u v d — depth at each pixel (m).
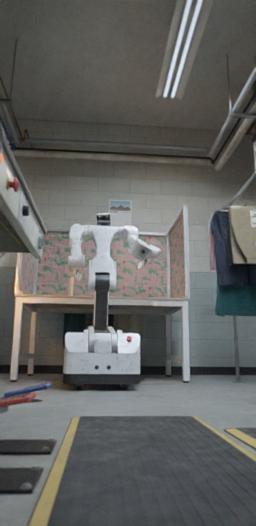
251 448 1.001
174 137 4.897
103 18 3.298
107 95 4.306
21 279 3.363
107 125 4.858
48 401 1.880
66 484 0.685
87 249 4.163
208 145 4.911
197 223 4.649
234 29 3.394
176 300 3.251
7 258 4.359
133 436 1.076
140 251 2.844
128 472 0.757
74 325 4.104
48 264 4.085
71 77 4.025
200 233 4.622
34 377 3.530
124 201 4.633
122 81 4.077
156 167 4.777
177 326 4.339
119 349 2.484
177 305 3.244
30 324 4.211
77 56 3.733
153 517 0.553
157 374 4.195
